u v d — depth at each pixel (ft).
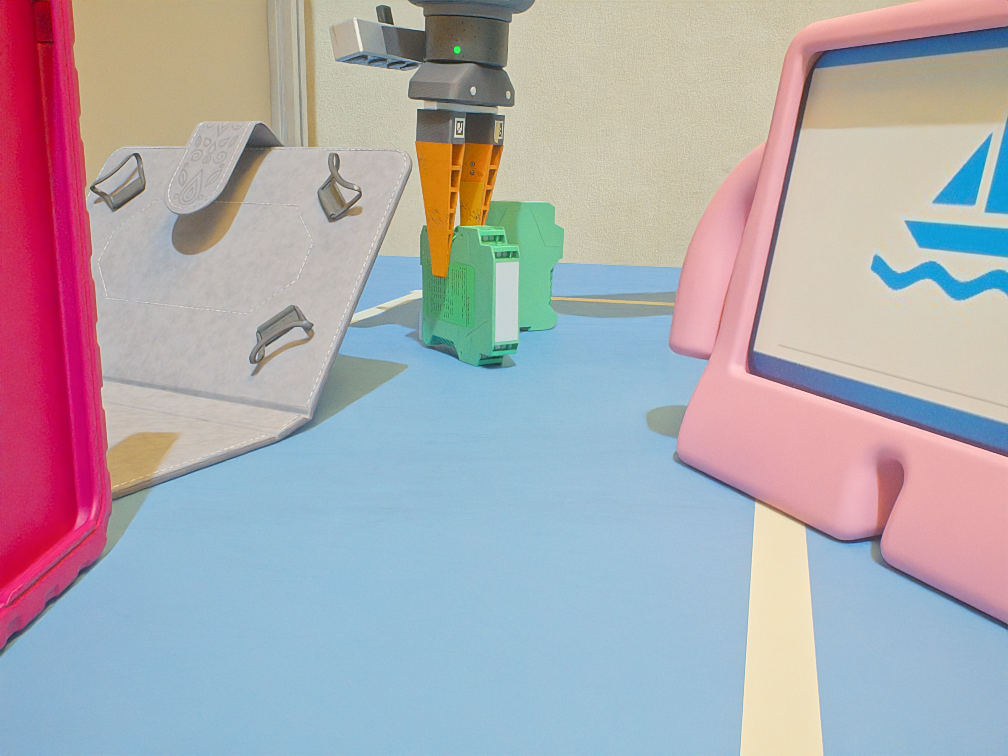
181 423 1.741
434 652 0.984
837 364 1.391
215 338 1.927
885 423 1.245
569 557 1.223
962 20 1.200
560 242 2.810
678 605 1.095
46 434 1.123
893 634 1.034
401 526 1.317
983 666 0.971
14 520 1.055
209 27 4.214
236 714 0.870
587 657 0.978
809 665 0.967
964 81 1.239
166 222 2.145
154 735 0.837
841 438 1.295
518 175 5.516
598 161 5.391
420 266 4.446
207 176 2.020
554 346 2.595
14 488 1.053
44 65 1.092
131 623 1.036
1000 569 1.054
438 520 1.341
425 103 2.214
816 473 1.316
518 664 0.963
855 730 0.858
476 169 2.425
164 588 1.120
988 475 1.096
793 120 1.486
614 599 1.108
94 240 2.215
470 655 0.979
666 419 1.880
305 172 2.042
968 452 1.129
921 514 1.157
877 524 1.271
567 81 5.341
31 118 1.077
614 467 1.582
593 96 5.324
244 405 1.813
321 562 1.197
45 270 1.114
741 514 1.380
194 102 4.145
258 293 1.937
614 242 5.464
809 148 1.484
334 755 0.812
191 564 1.186
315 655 0.974
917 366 1.264
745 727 0.860
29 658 0.961
